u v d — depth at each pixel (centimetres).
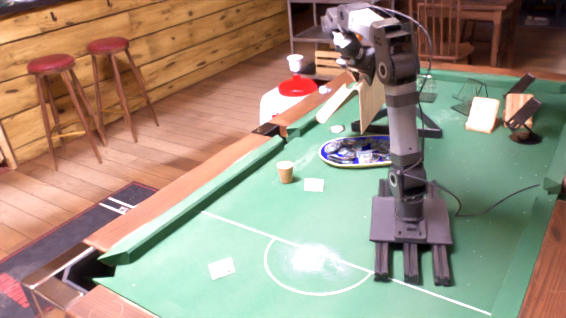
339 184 144.4
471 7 366.6
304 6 765.4
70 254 118.9
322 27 420.4
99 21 384.7
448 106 188.3
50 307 106.2
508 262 108.4
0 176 343.8
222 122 394.4
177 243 125.8
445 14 385.1
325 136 174.5
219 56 508.5
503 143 157.7
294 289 107.0
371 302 101.5
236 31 522.6
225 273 113.2
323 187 143.7
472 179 140.2
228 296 106.9
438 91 203.1
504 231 118.1
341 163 154.1
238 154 159.2
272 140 166.4
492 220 122.4
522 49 492.3
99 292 106.0
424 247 115.5
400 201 116.1
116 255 118.2
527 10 631.0
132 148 365.5
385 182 138.3
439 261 107.0
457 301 99.6
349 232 123.3
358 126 174.0
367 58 135.9
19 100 345.3
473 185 137.4
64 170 343.0
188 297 107.7
